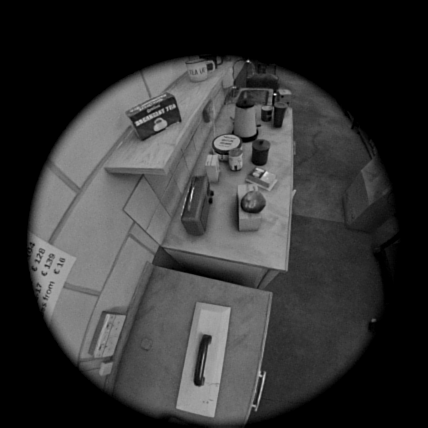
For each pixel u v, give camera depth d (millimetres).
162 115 421
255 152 876
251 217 676
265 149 841
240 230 769
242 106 883
